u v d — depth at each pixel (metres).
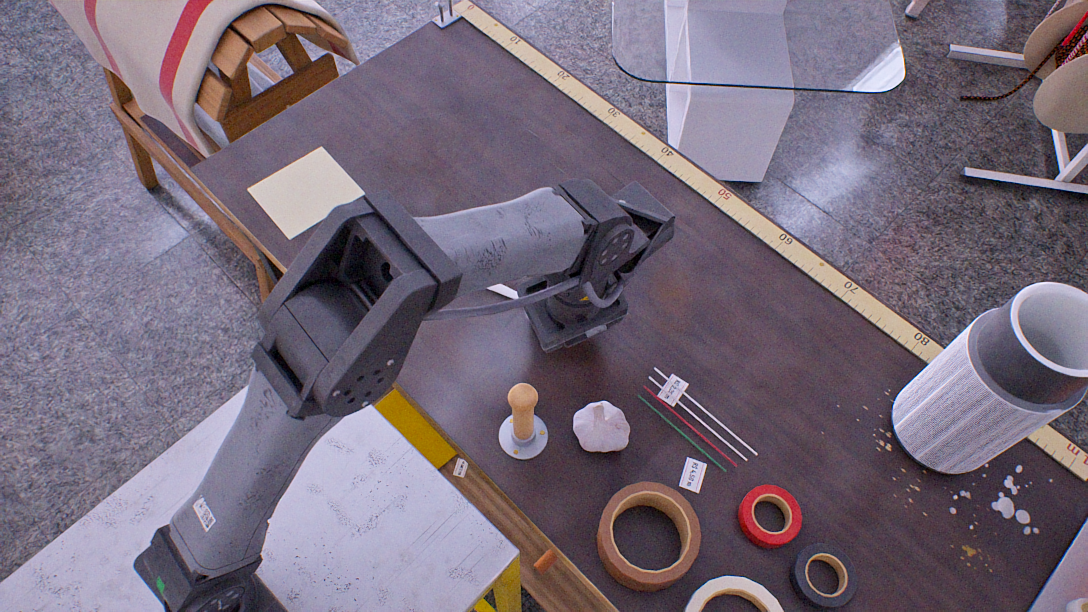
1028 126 2.279
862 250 2.043
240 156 1.049
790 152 2.206
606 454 0.854
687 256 0.987
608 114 1.099
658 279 0.968
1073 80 2.025
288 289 0.526
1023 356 0.665
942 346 0.931
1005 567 0.804
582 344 0.920
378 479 0.811
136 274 1.951
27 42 2.347
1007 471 0.855
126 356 1.838
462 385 0.890
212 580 0.619
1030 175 2.186
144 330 1.873
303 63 1.419
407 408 1.573
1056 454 0.863
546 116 1.099
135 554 0.768
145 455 1.719
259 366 0.541
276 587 0.756
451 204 1.018
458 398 0.882
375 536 0.782
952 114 2.295
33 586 0.751
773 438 0.868
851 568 0.781
